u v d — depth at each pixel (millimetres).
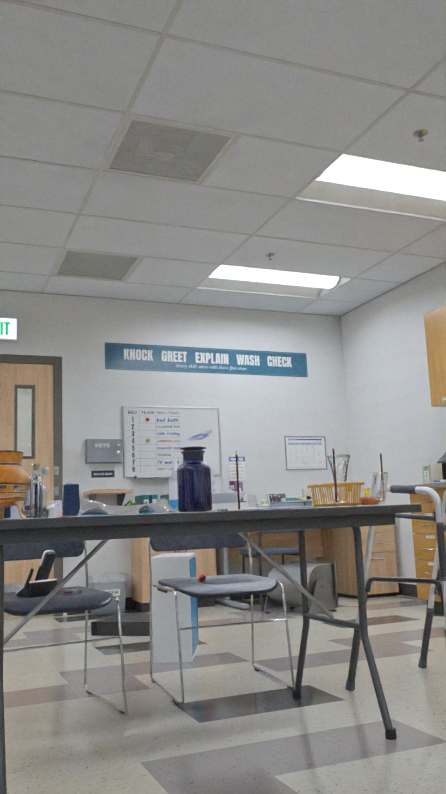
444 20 2926
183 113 3518
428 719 2500
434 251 5545
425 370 5996
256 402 6751
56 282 5897
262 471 6657
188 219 4763
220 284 6230
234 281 6240
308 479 6825
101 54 3050
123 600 5747
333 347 7175
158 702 2888
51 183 4182
